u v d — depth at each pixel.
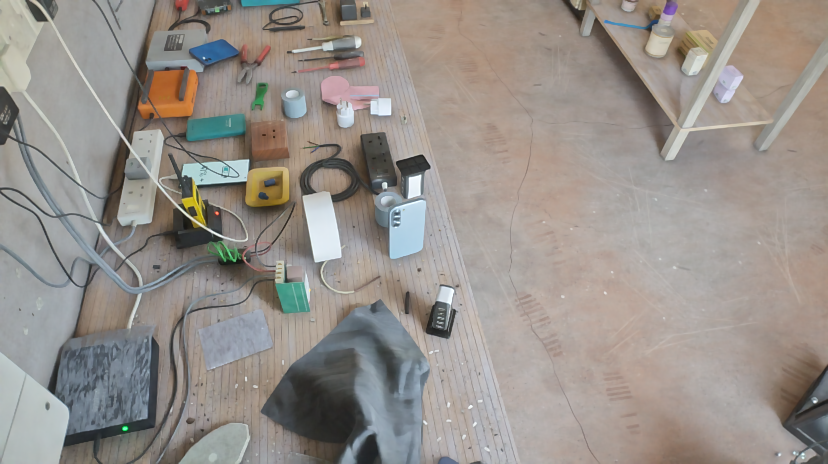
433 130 2.690
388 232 1.008
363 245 1.094
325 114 1.349
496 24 3.317
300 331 0.970
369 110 1.362
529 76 2.987
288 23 1.605
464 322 0.987
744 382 1.885
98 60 1.203
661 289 2.121
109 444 0.841
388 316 0.990
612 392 1.854
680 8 3.480
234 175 1.198
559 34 3.261
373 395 0.844
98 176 1.136
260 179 1.197
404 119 1.334
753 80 3.002
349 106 1.292
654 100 2.873
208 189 1.183
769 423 1.796
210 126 1.289
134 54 1.438
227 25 1.597
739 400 1.844
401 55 1.516
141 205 1.112
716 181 2.500
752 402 1.840
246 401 0.888
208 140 1.282
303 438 0.852
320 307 1.002
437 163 2.543
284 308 0.979
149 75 1.351
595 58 3.107
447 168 2.523
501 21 3.340
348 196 1.172
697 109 2.349
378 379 0.906
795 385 1.882
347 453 0.785
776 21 3.399
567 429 1.772
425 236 1.111
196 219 1.050
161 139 1.259
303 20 1.622
